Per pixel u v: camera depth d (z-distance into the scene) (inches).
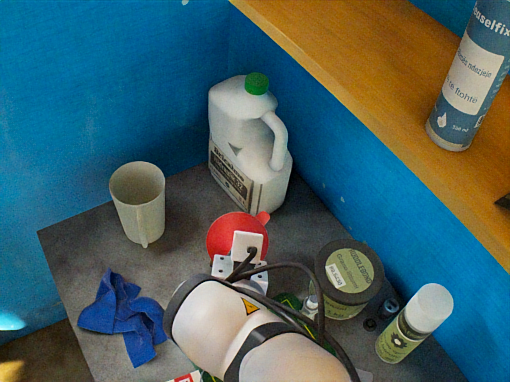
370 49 21.47
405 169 29.99
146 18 40.58
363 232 37.08
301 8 23.94
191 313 16.79
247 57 44.85
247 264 20.60
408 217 31.23
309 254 37.52
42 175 46.81
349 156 35.46
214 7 43.39
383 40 21.99
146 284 36.05
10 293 57.50
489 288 25.61
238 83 36.30
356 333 32.66
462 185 15.84
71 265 37.23
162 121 50.24
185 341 16.56
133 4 38.99
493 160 16.59
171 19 41.95
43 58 38.15
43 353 64.56
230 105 34.99
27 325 64.75
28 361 63.62
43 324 66.67
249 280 23.01
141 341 32.32
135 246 38.44
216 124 37.41
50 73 39.45
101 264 37.30
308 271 18.67
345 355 14.95
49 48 37.81
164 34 42.70
